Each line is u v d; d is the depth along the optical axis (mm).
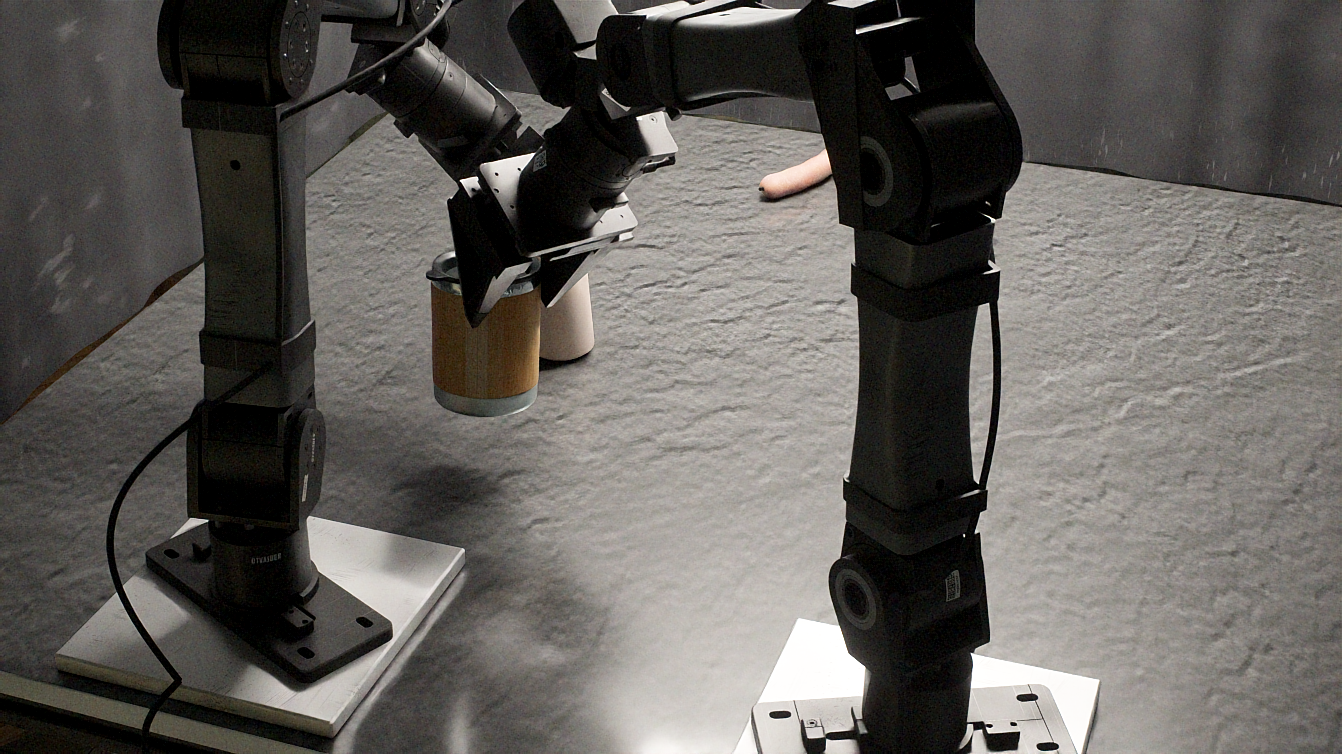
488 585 1358
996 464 1501
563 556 1389
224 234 1211
